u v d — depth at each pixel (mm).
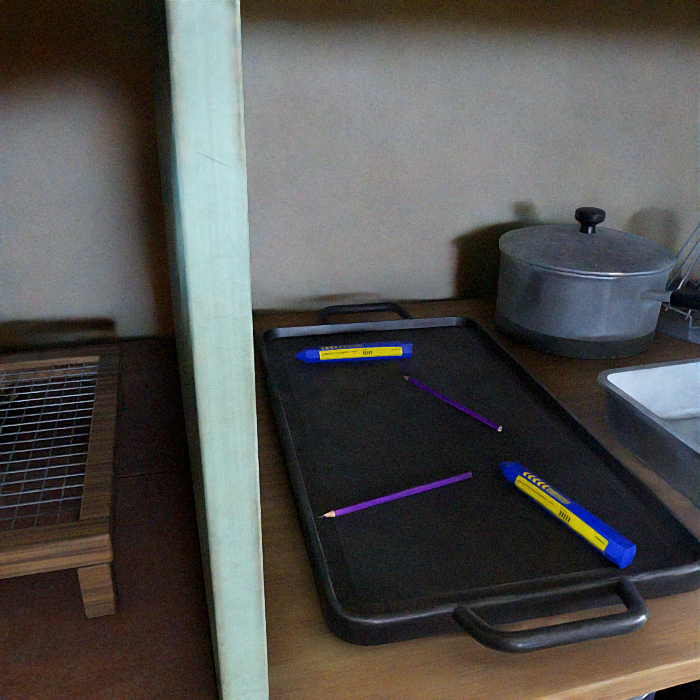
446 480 478
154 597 416
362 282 845
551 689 343
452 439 535
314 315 807
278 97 731
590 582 384
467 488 477
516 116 811
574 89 816
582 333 695
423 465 502
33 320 757
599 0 780
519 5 758
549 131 830
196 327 205
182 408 630
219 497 232
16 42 646
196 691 356
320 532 434
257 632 262
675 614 390
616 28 799
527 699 338
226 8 172
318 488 476
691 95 861
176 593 419
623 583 382
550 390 643
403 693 340
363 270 839
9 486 515
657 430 502
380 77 750
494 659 360
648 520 450
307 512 437
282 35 707
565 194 871
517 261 710
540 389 604
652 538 431
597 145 854
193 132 182
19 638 384
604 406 616
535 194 859
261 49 707
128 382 675
